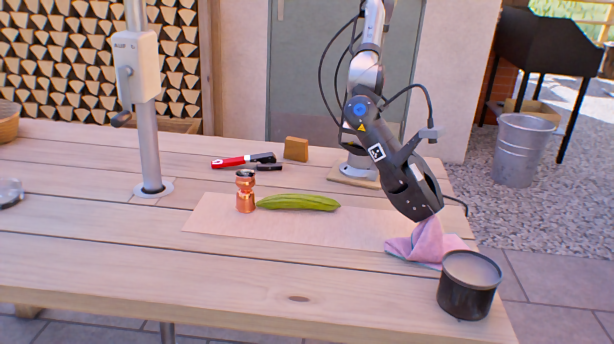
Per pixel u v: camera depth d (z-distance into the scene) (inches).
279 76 120.48
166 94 112.26
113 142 51.47
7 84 115.00
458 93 118.11
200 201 40.64
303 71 119.31
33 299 29.75
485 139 146.30
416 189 33.24
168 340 49.71
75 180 42.72
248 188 38.41
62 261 31.91
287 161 49.90
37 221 36.20
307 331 28.77
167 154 49.45
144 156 39.89
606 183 121.24
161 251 33.70
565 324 71.23
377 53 35.52
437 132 30.19
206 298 29.49
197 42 105.97
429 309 29.94
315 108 123.43
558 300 76.36
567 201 110.08
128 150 49.73
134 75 35.01
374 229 38.32
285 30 115.15
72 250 33.11
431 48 113.81
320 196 40.09
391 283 32.10
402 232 38.18
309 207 39.88
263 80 121.35
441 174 49.48
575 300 76.65
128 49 34.14
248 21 115.02
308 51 116.92
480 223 97.81
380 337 28.43
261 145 53.56
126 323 65.40
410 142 31.93
